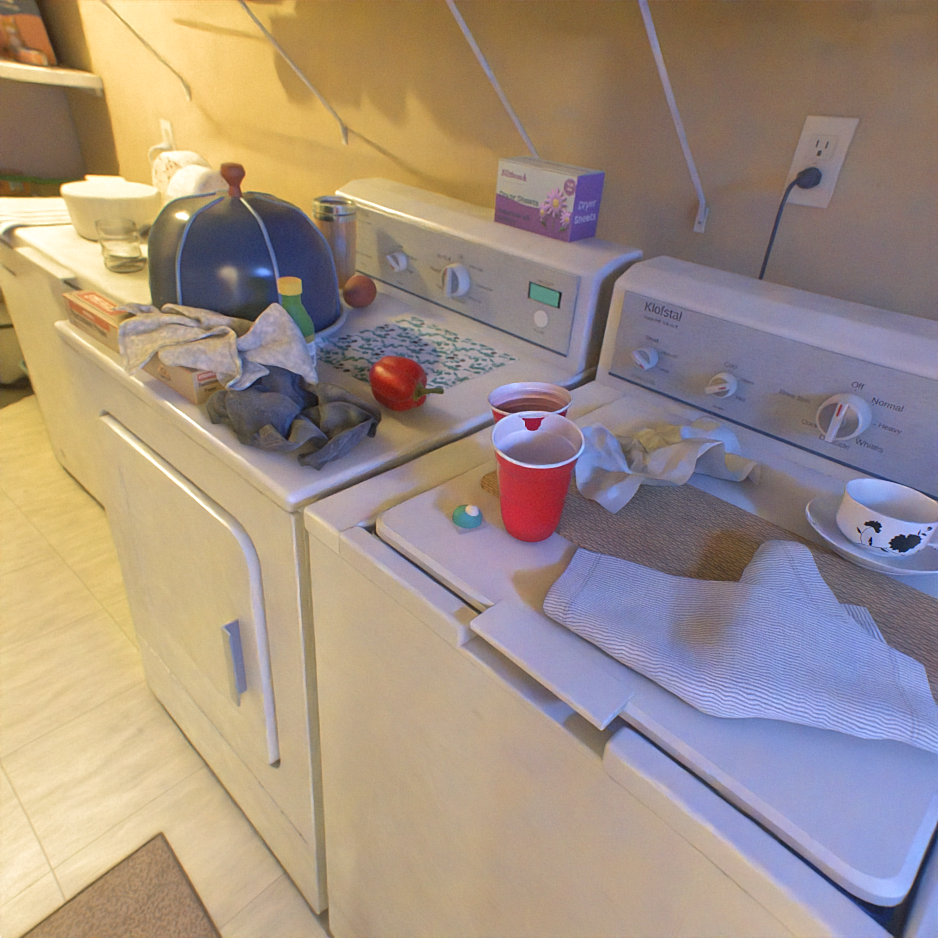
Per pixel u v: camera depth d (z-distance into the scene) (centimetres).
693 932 56.8
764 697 56.7
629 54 121.7
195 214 111.1
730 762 54.5
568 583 68.2
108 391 115.5
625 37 121.3
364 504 81.8
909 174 100.6
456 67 147.8
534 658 61.7
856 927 47.4
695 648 61.4
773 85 108.3
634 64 121.6
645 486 86.1
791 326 92.8
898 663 62.2
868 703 57.1
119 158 273.1
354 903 112.6
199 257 109.7
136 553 131.7
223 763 142.5
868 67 100.5
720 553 75.7
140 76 240.3
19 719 162.9
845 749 56.4
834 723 56.3
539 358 122.8
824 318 92.3
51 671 173.9
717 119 115.0
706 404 102.9
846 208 106.6
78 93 276.4
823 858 49.7
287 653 99.5
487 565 72.0
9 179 272.9
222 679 121.3
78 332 118.3
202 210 112.0
